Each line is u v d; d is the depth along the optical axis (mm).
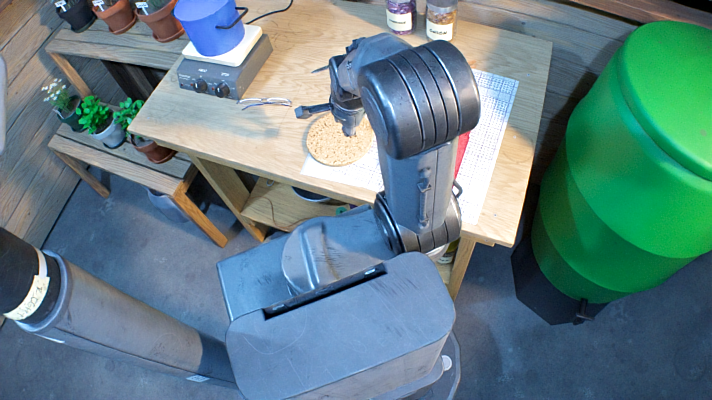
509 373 1460
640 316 1474
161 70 2135
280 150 971
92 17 1472
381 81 338
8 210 1686
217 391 1545
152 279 1800
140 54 1312
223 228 1879
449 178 450
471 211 845
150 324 297
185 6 913
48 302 200
